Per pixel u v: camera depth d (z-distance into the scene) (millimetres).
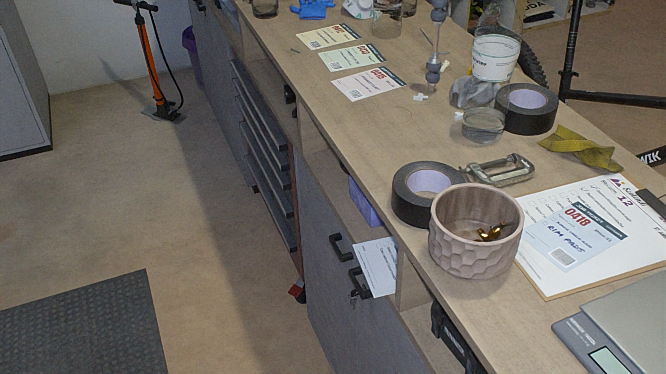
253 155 2338
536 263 928
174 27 3402
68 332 2076
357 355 1516
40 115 2823
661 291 855
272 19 1666
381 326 1247
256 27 1628
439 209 931
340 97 1334
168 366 1963
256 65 1852
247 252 2358
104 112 3189
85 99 3298
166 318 2116
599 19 3929
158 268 2303
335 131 1231
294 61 1471
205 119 3111
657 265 921
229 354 1993
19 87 2663
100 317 2121
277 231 2446
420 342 1048
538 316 855
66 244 2418
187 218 2521
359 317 1397
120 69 3429
